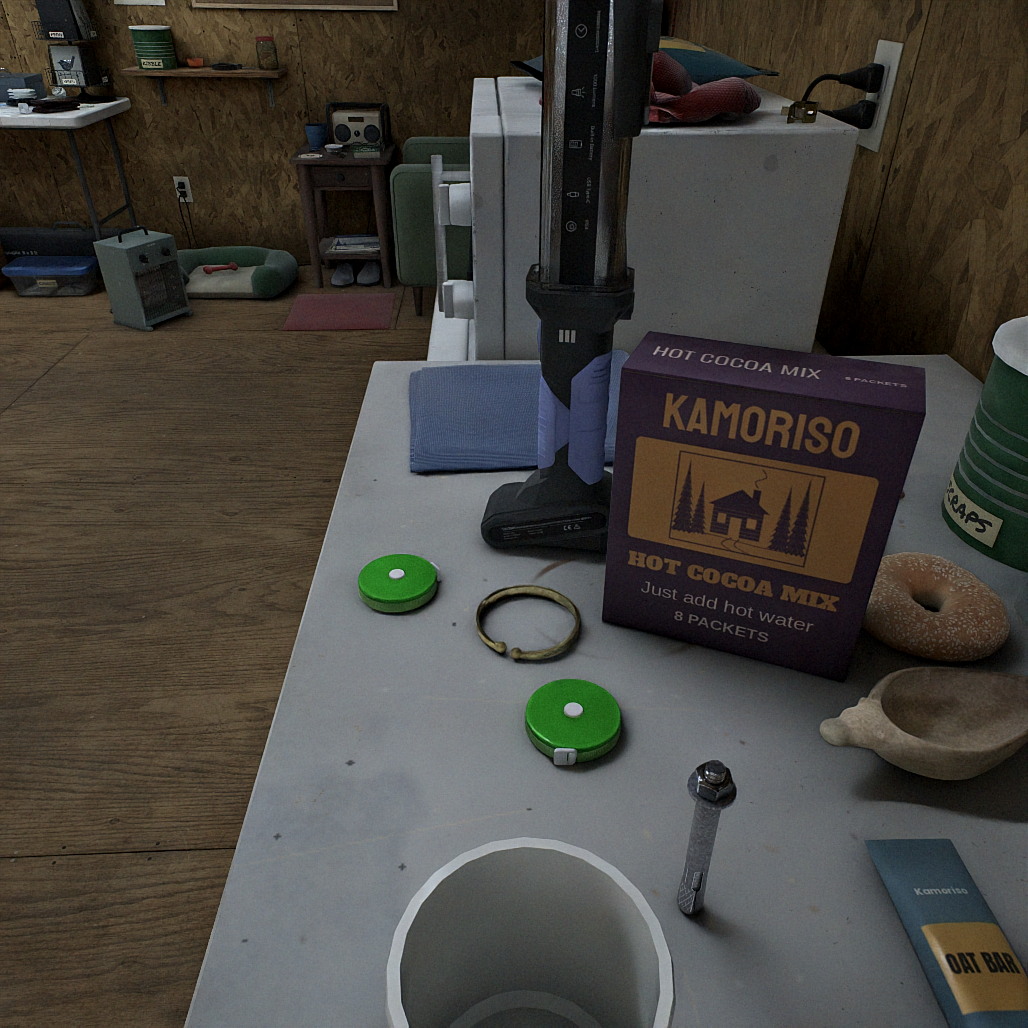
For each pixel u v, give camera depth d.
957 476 0.585
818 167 0.776
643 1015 0.260
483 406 0.743
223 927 0.343
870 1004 0.319
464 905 0.272
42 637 1.838
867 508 0.403
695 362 0.418
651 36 0.403
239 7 3.601
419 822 0.384
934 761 0.387
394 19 3.656
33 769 1.536
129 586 1.990
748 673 0.467
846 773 0.409
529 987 0.311
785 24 1.338
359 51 3.717
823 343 1.196
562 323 0.482
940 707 0.432
